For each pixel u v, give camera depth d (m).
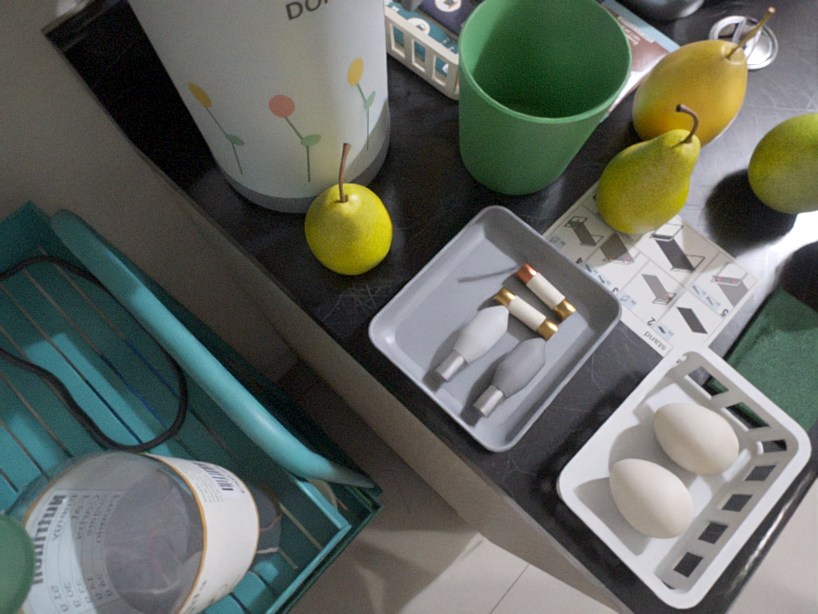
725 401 0.381
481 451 0.390
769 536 0.375
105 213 0.535
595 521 0.334
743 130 0.479
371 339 0.394
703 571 0.326
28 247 0.459
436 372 0.392
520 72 0.451
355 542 1.162
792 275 0.435
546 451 0.391
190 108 0.367
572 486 0.379
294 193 0.422
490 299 0.423
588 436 0.394
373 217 0.379
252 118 0.338
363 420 1.135
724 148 0.473
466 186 0.460
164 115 0.482
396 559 1.152
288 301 0.494
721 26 0.480
